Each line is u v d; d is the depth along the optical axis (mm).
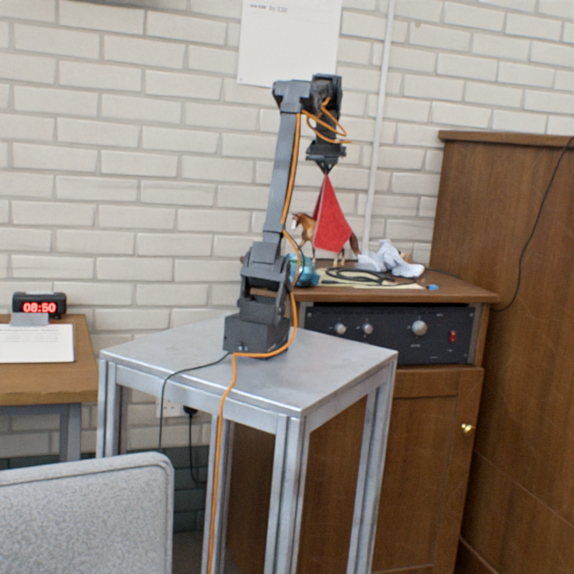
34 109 1873
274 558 1169
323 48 2085
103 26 1880
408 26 2163
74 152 1930
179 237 2077
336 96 1867
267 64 2042
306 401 1136
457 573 2160
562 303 1765
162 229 2058
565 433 1750
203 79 1997
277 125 2096
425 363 1880
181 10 1937
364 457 1484
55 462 2109
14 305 1877
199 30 1964
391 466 1893
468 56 2252
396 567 1978
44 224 1946
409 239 2329
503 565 1972
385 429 1478
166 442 2212
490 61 2278
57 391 1427
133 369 1264
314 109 1465
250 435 2030
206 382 1183
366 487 1500
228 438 1685
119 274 2044
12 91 1848
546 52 2338
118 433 1333
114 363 1281
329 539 1882
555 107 2398
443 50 2219
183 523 2297
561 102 2401
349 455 1842
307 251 2220
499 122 2339
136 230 2035
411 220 2318
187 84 1986
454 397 1910
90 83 1903
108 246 2017
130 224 2022
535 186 1865
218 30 1981
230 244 2133
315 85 1416
